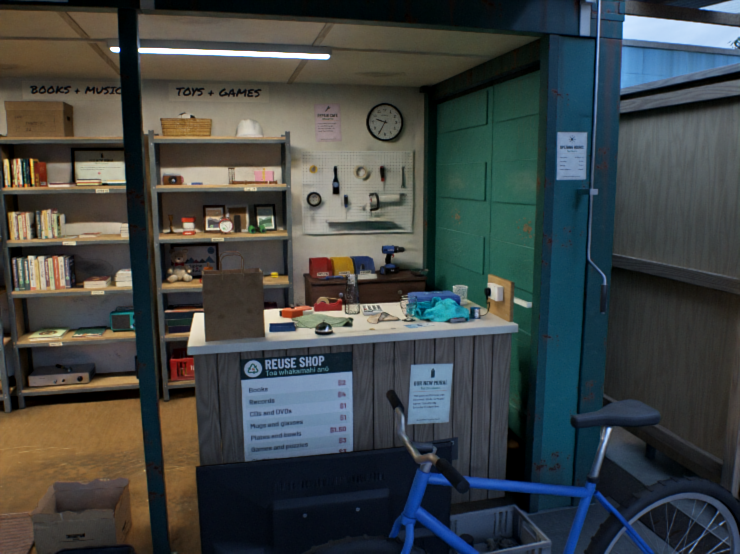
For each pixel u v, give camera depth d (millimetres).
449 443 2292
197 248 4584
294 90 4595
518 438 3611
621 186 3499
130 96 2166
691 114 2932
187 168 4491
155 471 2396
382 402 2786
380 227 4902
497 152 3754
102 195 4372
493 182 3829
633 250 3418
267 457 2689
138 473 3269
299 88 4601
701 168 2887
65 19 2633
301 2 2255
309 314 3019
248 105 4529
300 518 2173
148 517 2835
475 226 4136
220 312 2582
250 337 2634
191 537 2678
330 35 3064
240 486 2127
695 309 2965
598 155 2660
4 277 4289
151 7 2120
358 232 4864
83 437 3722
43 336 4152
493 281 3069
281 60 3709
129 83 2158
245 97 4513
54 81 4176
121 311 4368
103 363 4553
